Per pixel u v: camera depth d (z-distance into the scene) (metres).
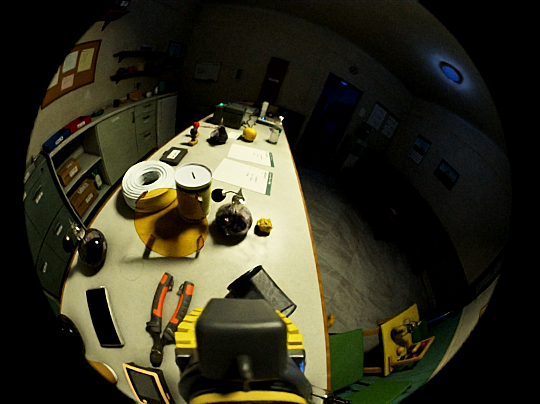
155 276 0.210
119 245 0.211
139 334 0.110
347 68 2.141
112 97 0.883
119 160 1.128
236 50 2.012
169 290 0.204
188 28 1.355
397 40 0.737
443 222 1.441
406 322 0.500
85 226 0.686
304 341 0.197
